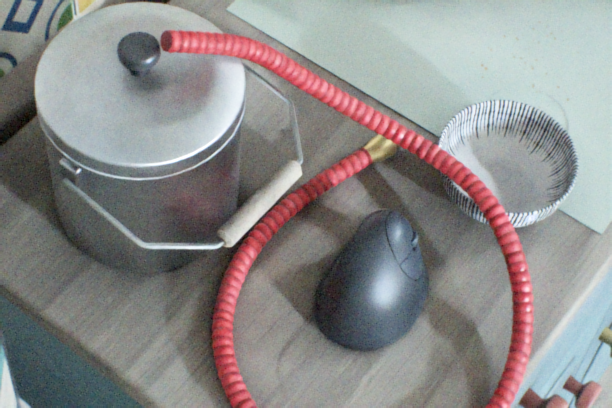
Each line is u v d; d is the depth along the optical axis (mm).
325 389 918
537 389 1100
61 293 947
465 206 972
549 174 1018
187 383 914
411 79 1077
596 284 992
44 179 1001
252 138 1035
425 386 924
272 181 890
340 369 928
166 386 912
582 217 1012
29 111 1121
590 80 1089
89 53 879
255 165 1021
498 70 1089
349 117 1053
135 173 850
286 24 1102
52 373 1056
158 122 851
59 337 945
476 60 1093
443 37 1105
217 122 863
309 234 989
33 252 964
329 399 914
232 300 938
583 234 1005
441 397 921
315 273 970
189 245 862
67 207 928
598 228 1007
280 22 1102
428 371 931
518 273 932
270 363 927
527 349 920
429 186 1020
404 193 1015
